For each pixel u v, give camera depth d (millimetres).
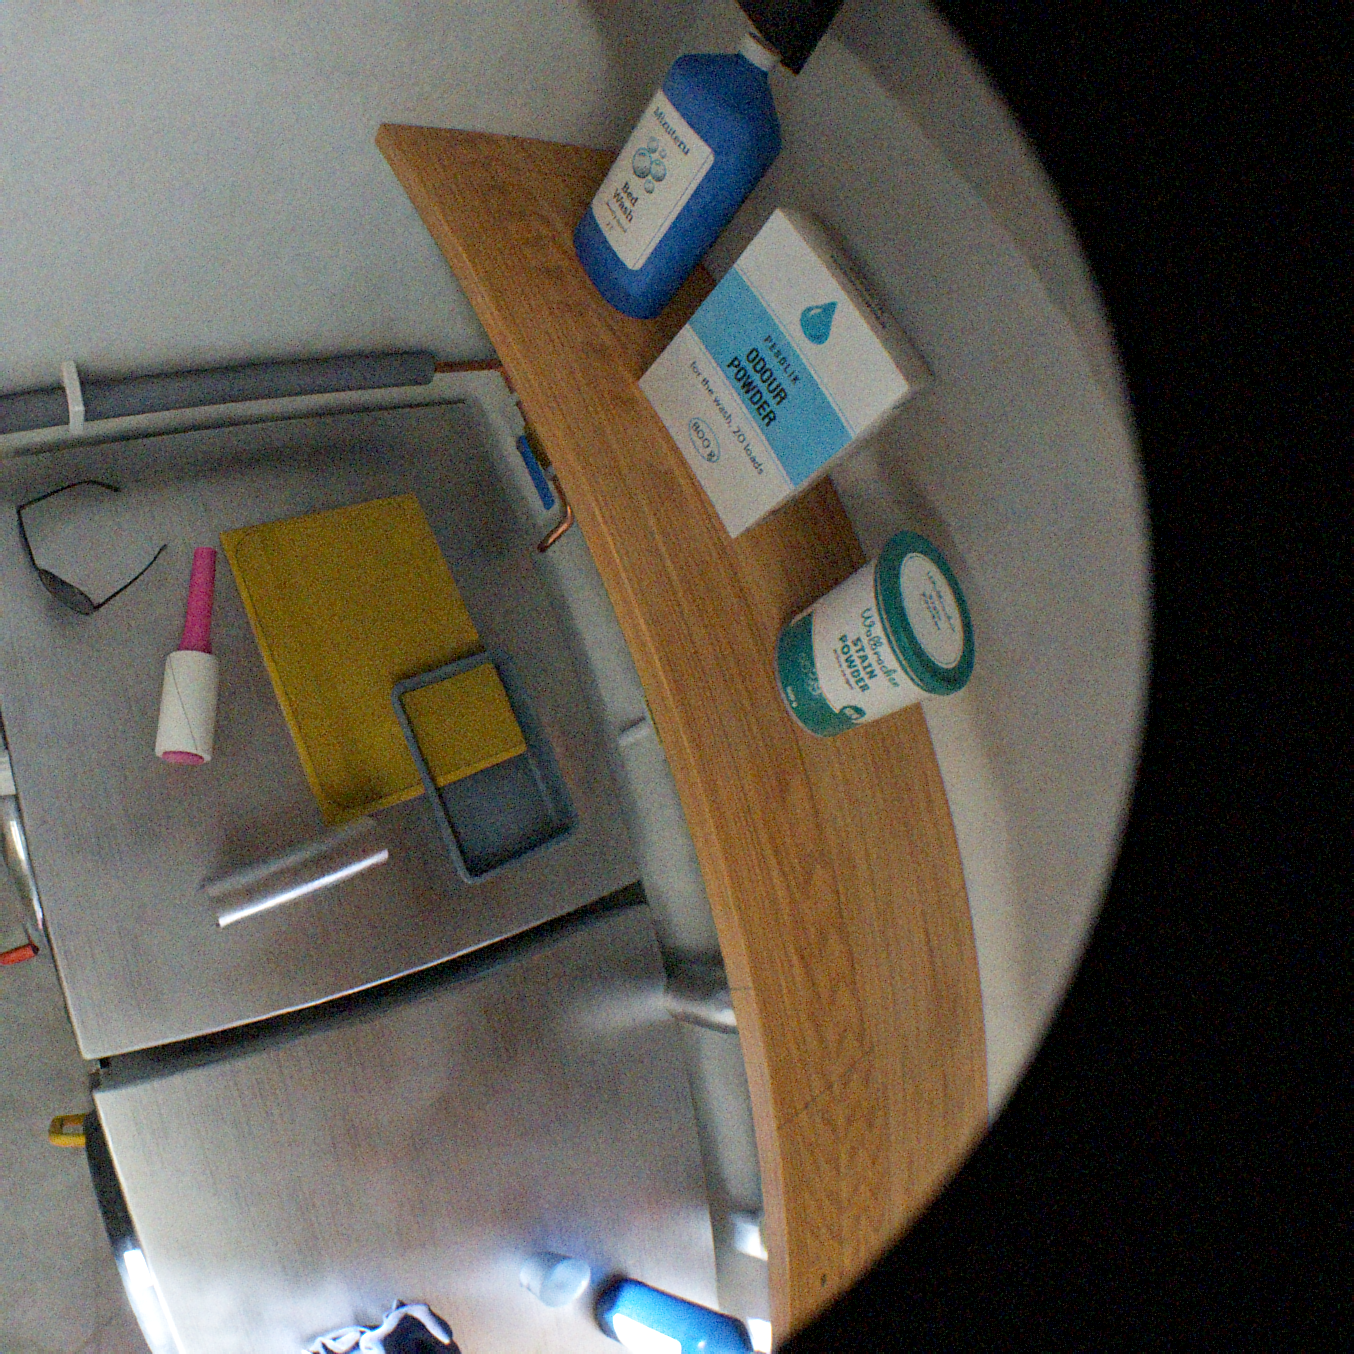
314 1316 615
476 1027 772
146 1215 649
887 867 444
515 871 848
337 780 851
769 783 455
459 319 983
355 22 553
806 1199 336
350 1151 703
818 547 547
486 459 1062
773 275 418
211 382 904
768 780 456
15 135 591
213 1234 648
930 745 494
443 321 981
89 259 752
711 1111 773
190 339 907
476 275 589
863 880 437
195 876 800
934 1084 375
